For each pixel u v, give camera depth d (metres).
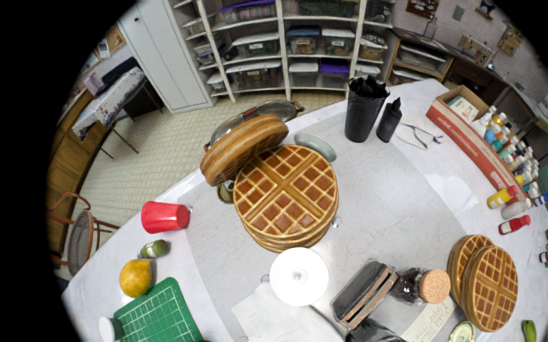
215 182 0.268
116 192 1.174
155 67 0.960
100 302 0.225
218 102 1.599
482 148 0.359
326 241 0.320
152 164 1.291
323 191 0.275
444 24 0.815
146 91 1.247
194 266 0.295
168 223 0.278
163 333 0.230
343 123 0.436
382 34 1.086
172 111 1.514
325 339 0.225
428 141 0.404
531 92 0.945
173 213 0.280
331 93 1.626
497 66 0.940
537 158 1.424
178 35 0.766
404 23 0.935
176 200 0.349
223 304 0.270
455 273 0.259
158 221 0.269
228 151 0.213
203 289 0.280
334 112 0.457
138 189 1.186
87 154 1.211
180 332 0.237
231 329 0.252
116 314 0.223
